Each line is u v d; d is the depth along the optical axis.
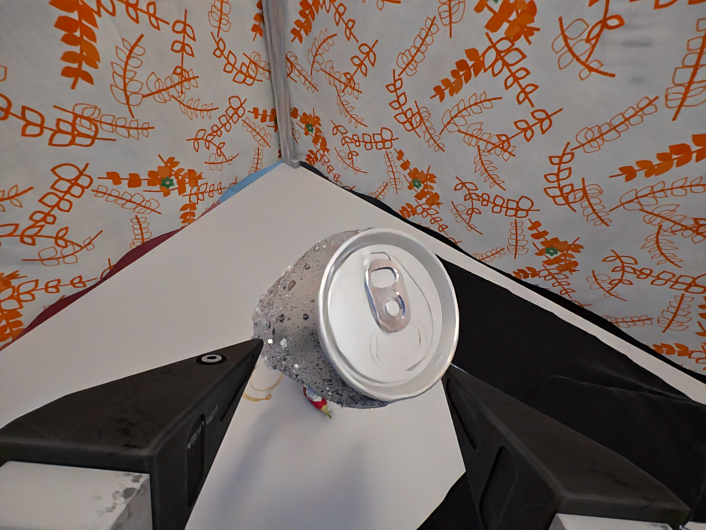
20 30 0.220
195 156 0.405
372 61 0.363
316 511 0.271
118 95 0.287
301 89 0.465
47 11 0.222
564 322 0.440
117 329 0.342
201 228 0.451
